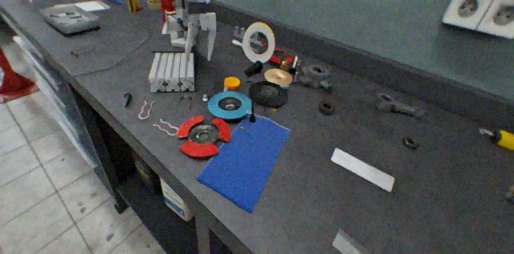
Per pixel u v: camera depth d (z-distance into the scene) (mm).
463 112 656
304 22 897
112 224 1267
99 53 749
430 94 690
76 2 1151
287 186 417
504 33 543
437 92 677
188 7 441
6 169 1467
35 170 1482
